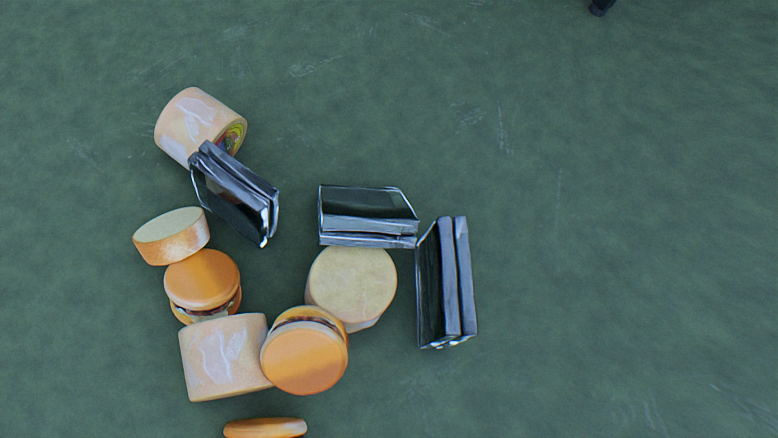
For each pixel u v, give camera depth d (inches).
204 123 30.63
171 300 27.25
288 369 20.63
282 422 19.86
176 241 27.04
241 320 23.12
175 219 29.42
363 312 22.28
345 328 23.54
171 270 26.82
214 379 21.30
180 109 31.66
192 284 25.70
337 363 19.82
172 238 27.04
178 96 32.31
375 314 22.06
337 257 24.49
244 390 20.79
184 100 32.02
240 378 21.04
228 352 21.96
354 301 22.77
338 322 21.56
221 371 21.42
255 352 22.07
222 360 21.75
